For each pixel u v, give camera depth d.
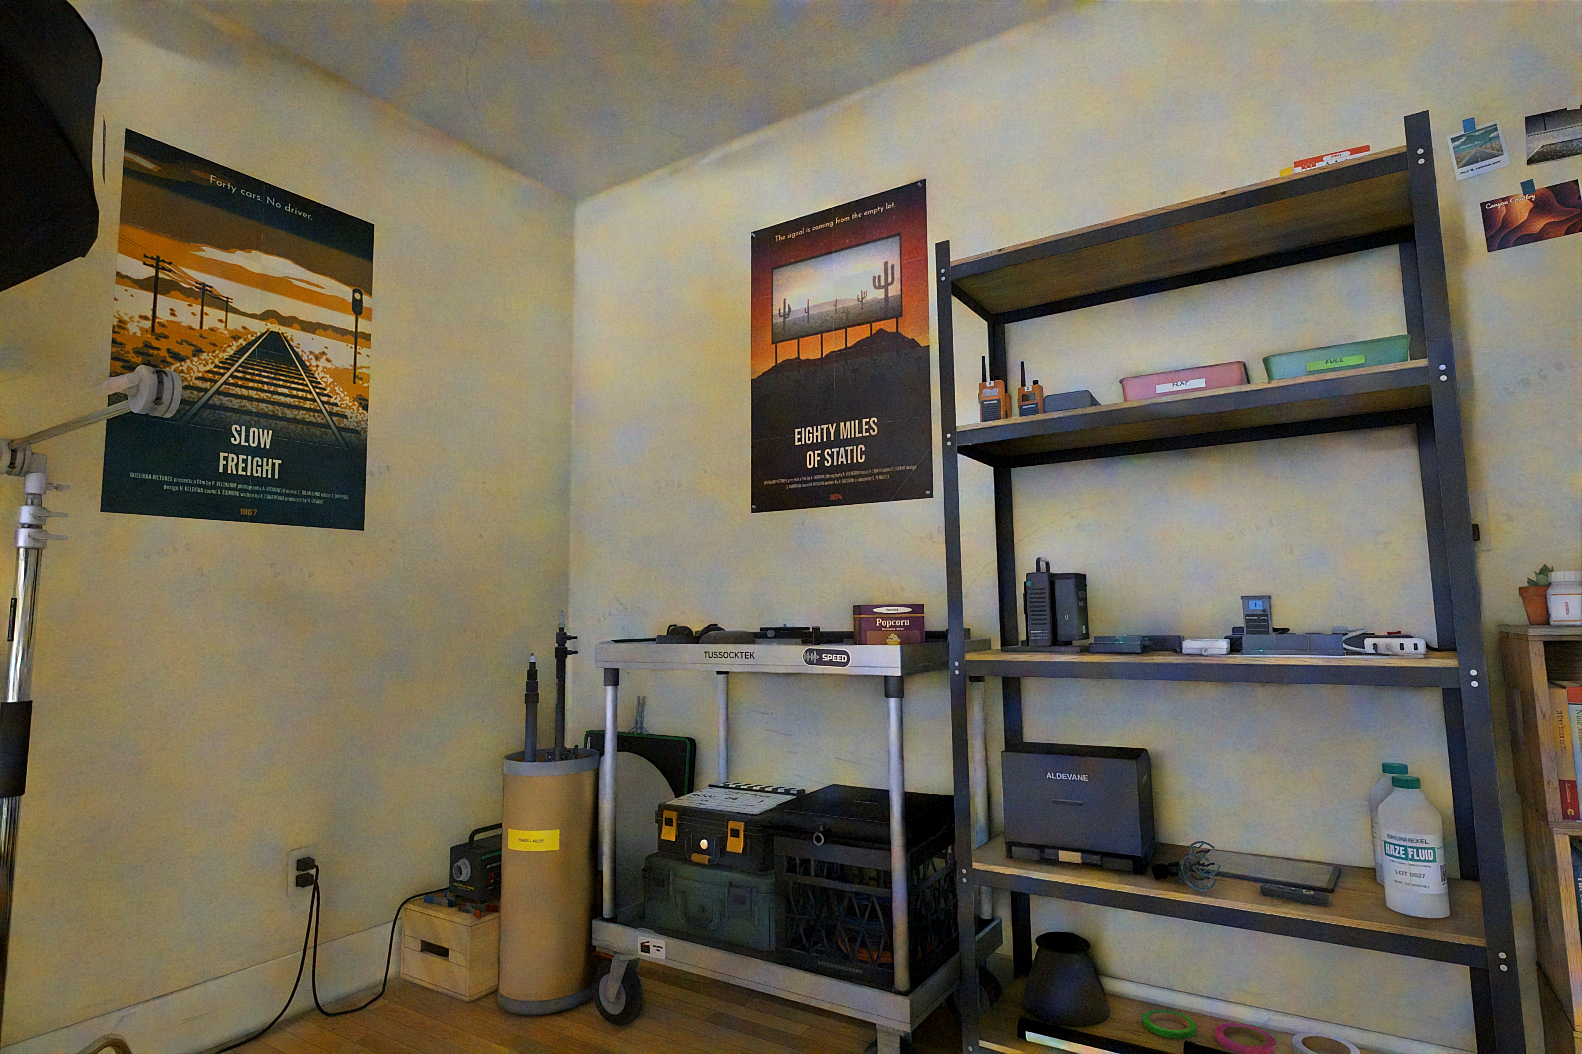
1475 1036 1.601
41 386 1.830
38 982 1.755
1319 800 1.766
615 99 2.547
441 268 2.685
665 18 2.207
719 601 2.668
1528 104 1.676
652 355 2.916
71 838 1.817
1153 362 2.020
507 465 2.844
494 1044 1.986
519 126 2.678
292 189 2.311
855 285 2.489
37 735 1.782
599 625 2.944
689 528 2.760
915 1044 1.957
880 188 2.475
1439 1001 1.634
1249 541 1.877
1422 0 1.787
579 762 2.237
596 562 2.979
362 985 2.296
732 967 1.851
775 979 1.789
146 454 1.980
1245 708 1.853
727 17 2.207
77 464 1.872
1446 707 1.649
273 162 2.274
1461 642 1.364
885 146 2.478
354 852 2.321
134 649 1.935
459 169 2.769
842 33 2.274
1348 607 1.767
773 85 2.491
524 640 2.851
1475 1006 1.588
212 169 2.145
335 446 2.357
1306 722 1.790
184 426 2.049
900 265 2.414
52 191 1.038
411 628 2.510
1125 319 2.064
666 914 2.121
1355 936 1.408
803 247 2.604
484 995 2.249
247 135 2.223
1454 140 1.736
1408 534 1.722
